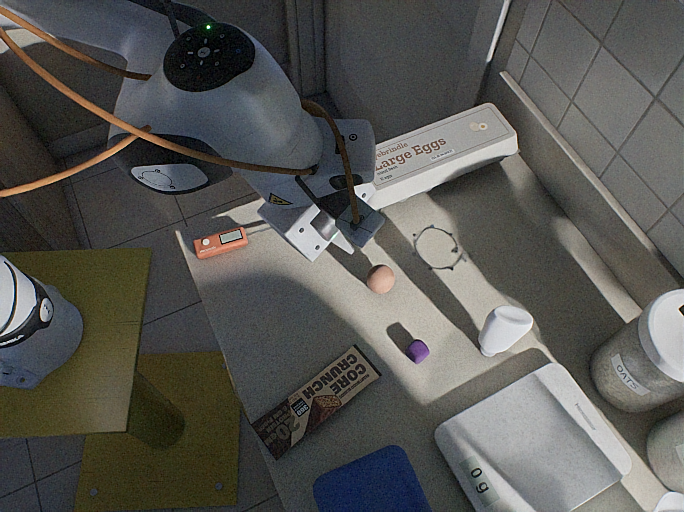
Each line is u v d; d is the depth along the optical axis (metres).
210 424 1.654
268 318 0.850
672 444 0.702
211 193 2.059
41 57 1.783
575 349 0.830
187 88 0.416
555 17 0.806
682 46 0.641
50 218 1.701
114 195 2.051
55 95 1.916
